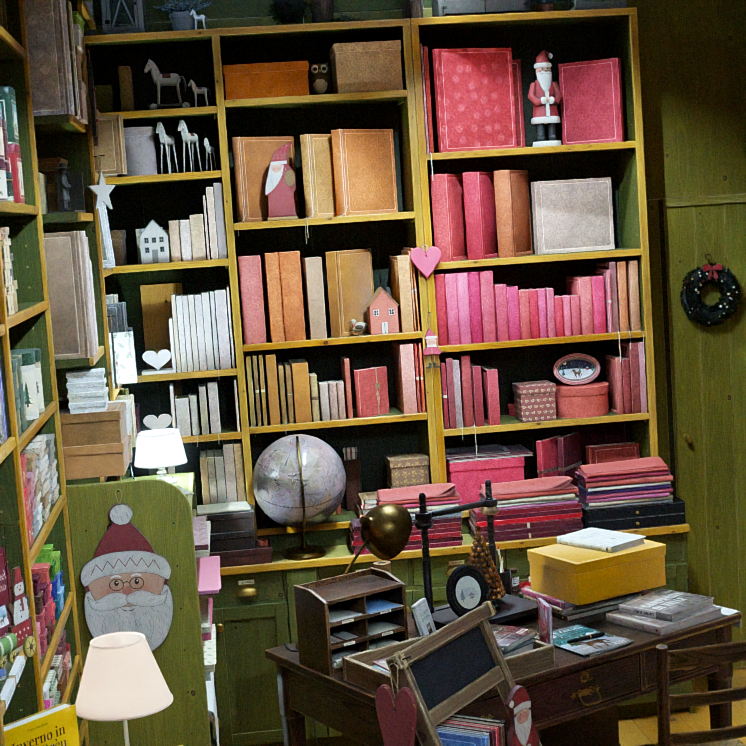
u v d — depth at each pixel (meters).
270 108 5.793
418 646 3.167
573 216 5.953
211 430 5.711
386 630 4.322
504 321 5.790
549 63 5.735
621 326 5.867
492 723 3.211
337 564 5.608
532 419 5.850
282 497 5.482
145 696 3.503
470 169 5.992
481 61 5.730
